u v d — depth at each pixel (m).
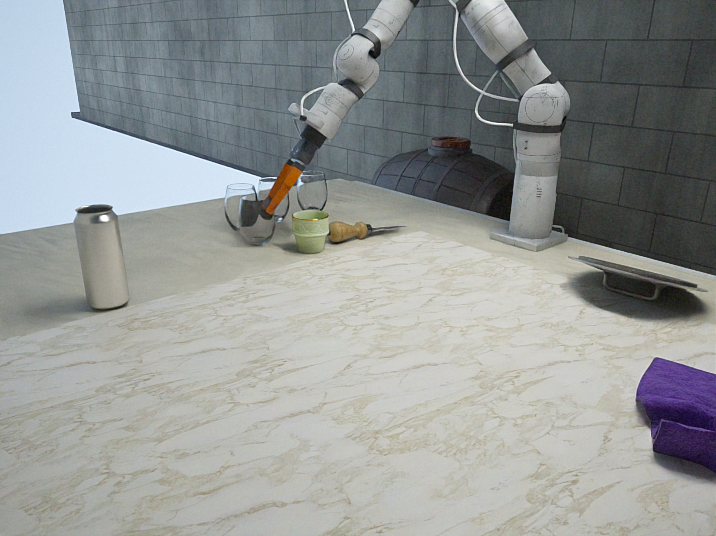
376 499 0.566
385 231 1.394
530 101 1.205
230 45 5.549
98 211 0.958
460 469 0.607
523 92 1.280
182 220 1.461
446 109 3.717
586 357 0.832
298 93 4.889
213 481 0.586
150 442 0.643
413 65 3.847
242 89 5.560
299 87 4.860
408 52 3.855
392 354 0.834
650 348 0.860
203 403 0.714
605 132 2.962
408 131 4.015
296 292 1.040
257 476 0.594
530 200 1.268
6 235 1.330
